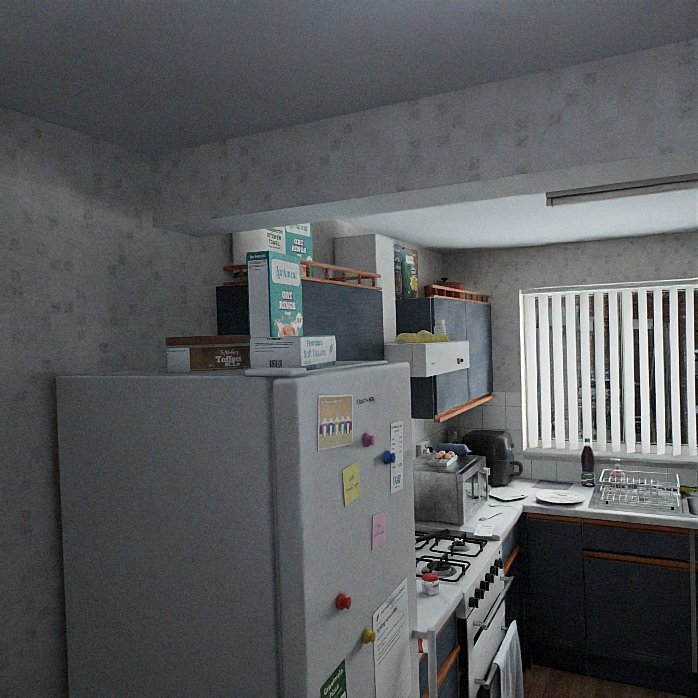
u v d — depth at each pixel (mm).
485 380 3730
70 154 1462
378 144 1387
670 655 2986
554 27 1046
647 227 3194
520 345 3830
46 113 1361
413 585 1576
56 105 1317
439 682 2012
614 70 1164
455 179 1309
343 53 1117
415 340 2491
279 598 1117
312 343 1300
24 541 1336
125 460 1265
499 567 2626
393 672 1445
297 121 1461
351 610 1255
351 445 1270
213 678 1178
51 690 1388
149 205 1689
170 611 1222
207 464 1168
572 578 3181
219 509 1158
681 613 2959
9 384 1312
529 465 3823
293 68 1173
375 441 1379
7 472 1304
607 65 1169
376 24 1016
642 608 3036
